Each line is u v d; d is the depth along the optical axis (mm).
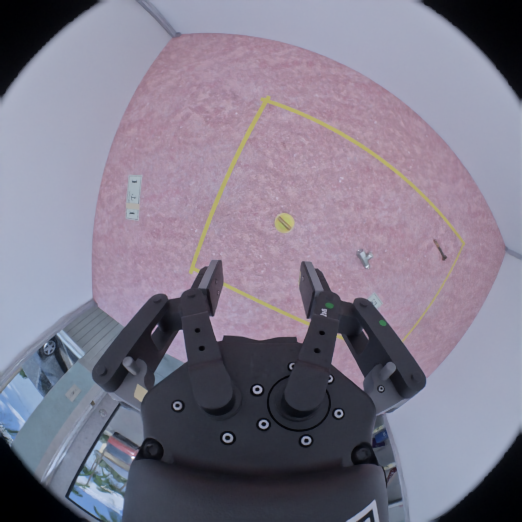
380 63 224
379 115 361
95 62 144
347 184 452
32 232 270
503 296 359
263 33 269
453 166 356
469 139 219
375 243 495
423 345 603
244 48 319
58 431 272
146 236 562
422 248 476
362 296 554
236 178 479
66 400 470
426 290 520
